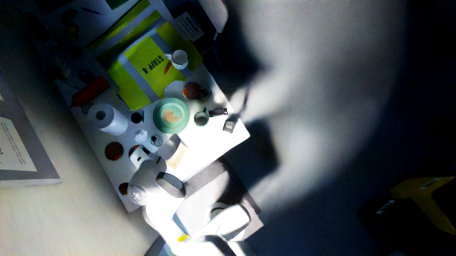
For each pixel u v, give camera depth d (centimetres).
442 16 245.2
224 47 239.2
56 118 130.6
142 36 158.7
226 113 155.0
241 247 99.4
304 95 234.8
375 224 199.1
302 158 226.0
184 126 151.3
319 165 225.6
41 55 156.7
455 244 182.4
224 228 108.4
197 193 147.9
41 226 77.0
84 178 121.3
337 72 239.3
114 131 140.6
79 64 156.7
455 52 246.2
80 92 145.8
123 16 162.0
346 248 215.8
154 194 85.8
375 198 220.1
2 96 93.3
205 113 145.1
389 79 240.0
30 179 81.2
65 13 156.4
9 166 75.7
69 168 113.3
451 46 247.0
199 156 150.7
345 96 236.0
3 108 89.6
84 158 134.5
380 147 229.9
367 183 224.6
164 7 164.2
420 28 248.9
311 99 234.5
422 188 192.4
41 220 78.4
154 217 91.5
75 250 85.2
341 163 226.5
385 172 226.6
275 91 234.4
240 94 232.9
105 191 135.4
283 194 220.8
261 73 236.6
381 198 213.1
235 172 222.3
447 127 234.8
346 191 223.0
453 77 242.3
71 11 158.1
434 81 241.1
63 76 134.8
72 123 146.9
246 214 110.9
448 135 233.6
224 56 237.9
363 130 231.7
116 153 149.0
